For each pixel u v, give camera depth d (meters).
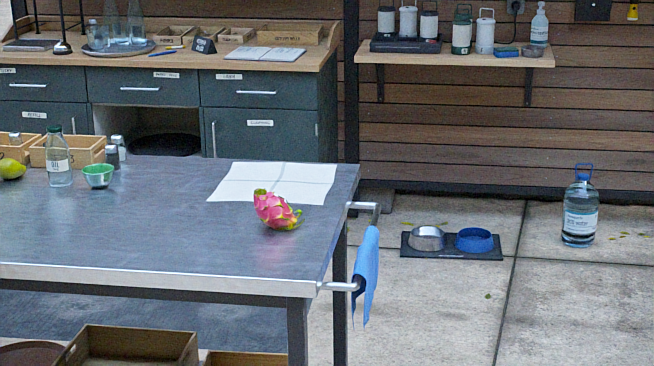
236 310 3.651
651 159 4.215
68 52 3.890
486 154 4.332
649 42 4.032
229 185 2.446
